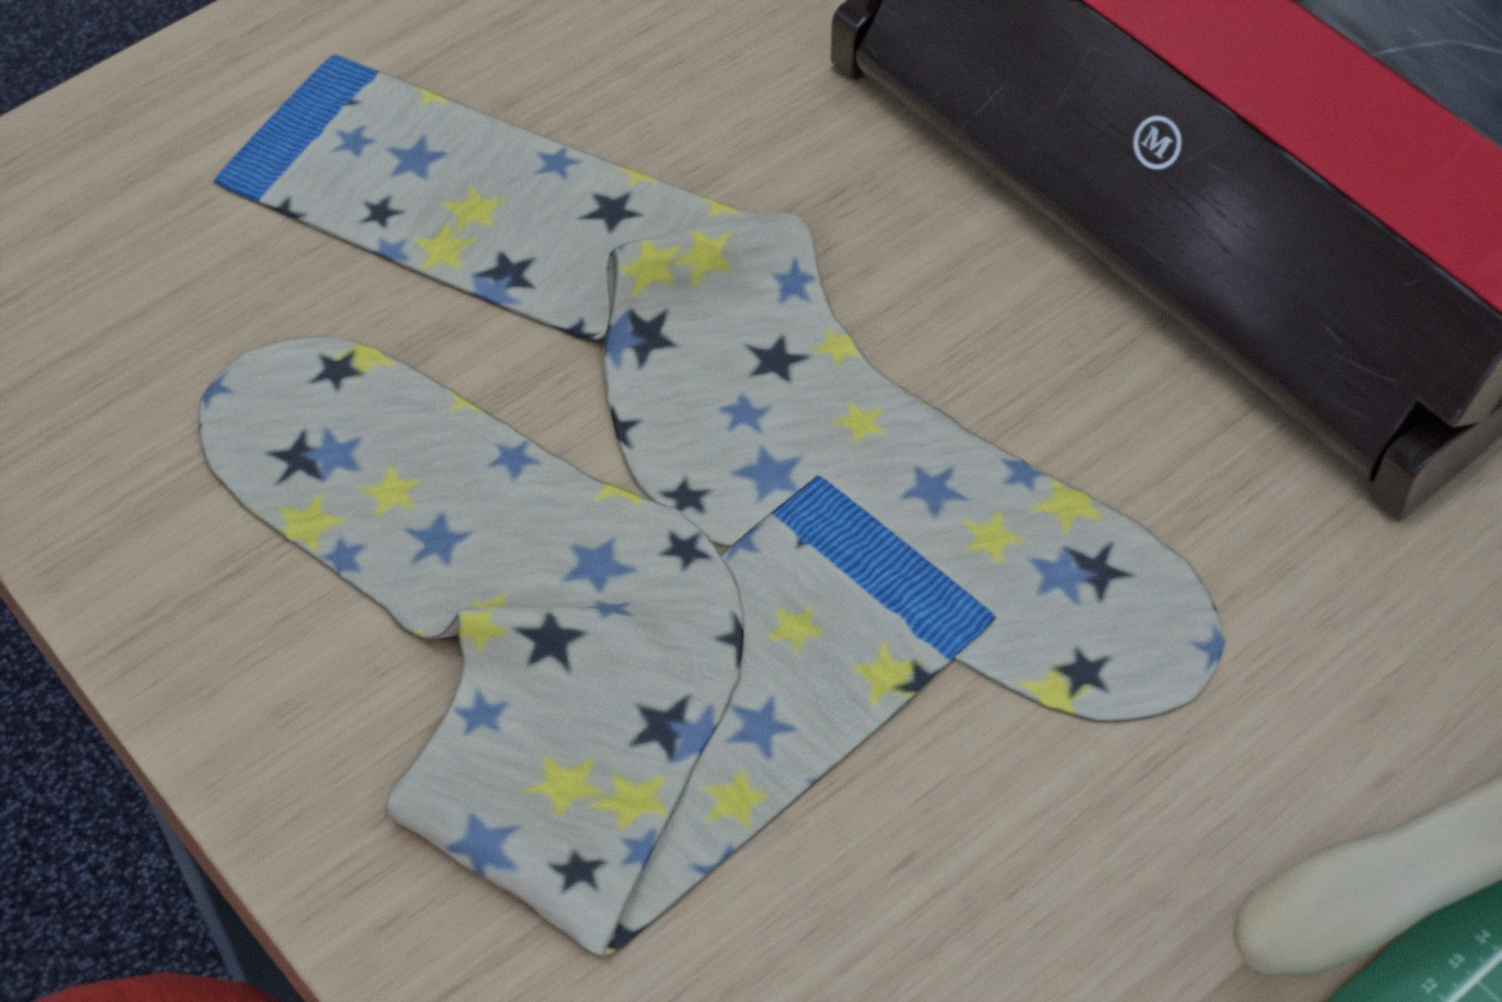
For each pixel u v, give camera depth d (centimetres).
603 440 63.4
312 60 72.8
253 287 66.9
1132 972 53.6
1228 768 56.9
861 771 57.0
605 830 55.3
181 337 65.8
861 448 62.8
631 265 63.4
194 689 58.5
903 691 58.0
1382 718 57.7
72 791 139.1
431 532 61.2
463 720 57.6
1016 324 65.8
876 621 59.2
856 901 54.8
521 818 55.2
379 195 68.8
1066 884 55.0
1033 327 65.7
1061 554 60.6
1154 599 59.7
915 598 59.6
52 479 62.7
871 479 62.2
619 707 57.4
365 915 54.6
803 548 60.6
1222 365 64.8
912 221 68.3
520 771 56.5
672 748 56.9
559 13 74.0
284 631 59.6
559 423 63.7
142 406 64.2
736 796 56.3
